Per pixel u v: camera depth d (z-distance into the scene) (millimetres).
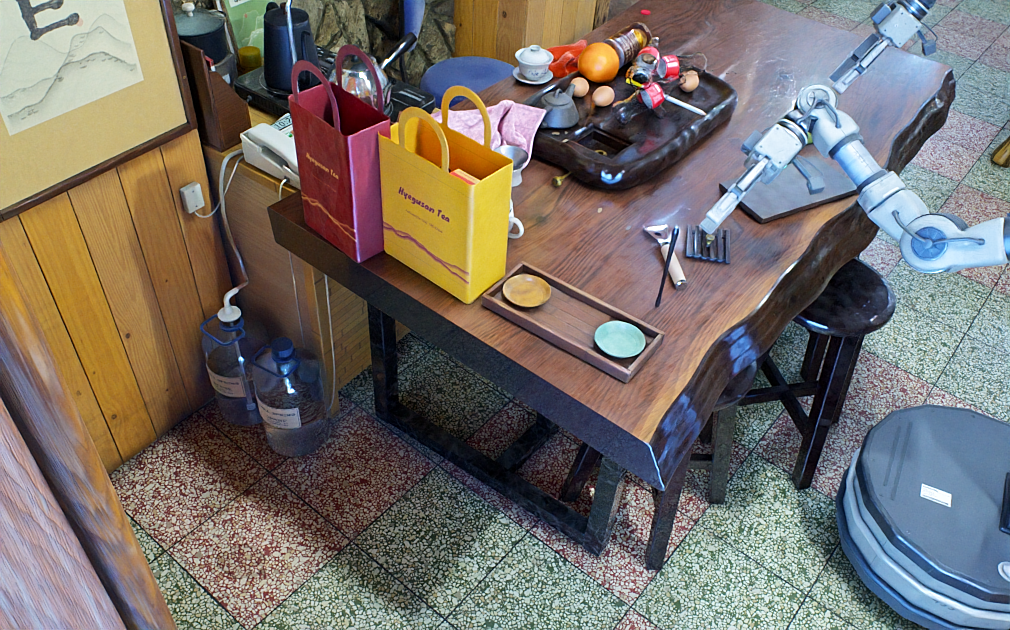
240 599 1852
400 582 1907
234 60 2021
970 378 2512
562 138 1810
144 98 1662
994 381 2509
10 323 427
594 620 1871
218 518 1996
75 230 1676
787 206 1724
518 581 1928
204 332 2023
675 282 1529
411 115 1307
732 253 1628
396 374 2143
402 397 2309
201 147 1864
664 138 1839
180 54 1670
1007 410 2426
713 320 1483
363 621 1834
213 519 1993
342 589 1885
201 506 2016
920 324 2676
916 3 1684
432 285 1501
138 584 610
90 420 1934
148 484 2051
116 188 1713
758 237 1671
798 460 2142
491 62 2740
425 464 2150
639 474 1322
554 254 1589
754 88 2134
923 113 2134
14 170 1505
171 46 1653
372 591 1886
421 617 1849
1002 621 1786
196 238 1955
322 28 2404
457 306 1465
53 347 1759
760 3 2539
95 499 534
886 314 1885
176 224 1887
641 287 1535
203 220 1948
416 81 2883
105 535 557
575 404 1333
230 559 1920
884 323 1872
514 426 2261
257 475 2091
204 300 2068
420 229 1448
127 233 1786
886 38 1719
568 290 1491
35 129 1504
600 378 1362
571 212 1691
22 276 1625
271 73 1937
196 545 1940
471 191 1305
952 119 3688
